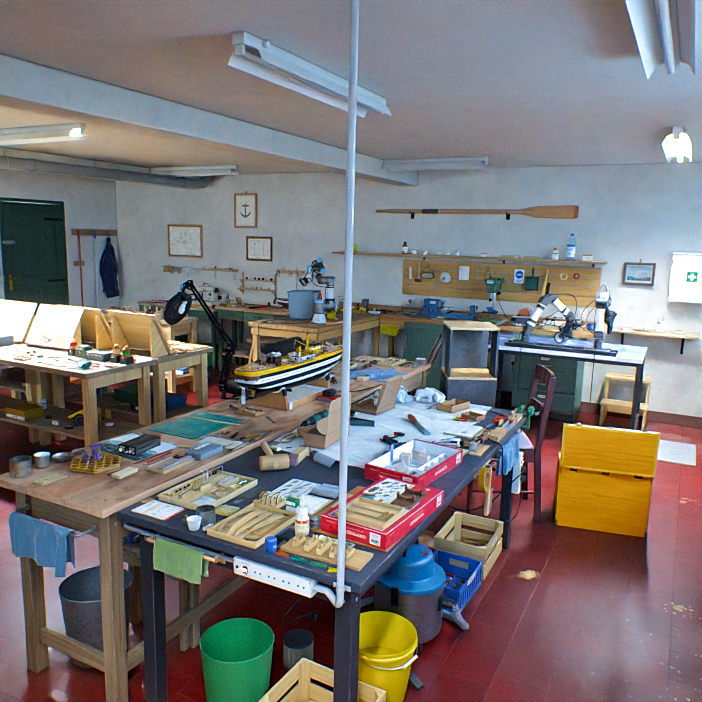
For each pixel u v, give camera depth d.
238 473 2.478
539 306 5.320
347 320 1.576
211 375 7.659
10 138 4.724
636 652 2.670
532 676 2.506
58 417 4.608
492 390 4.458
